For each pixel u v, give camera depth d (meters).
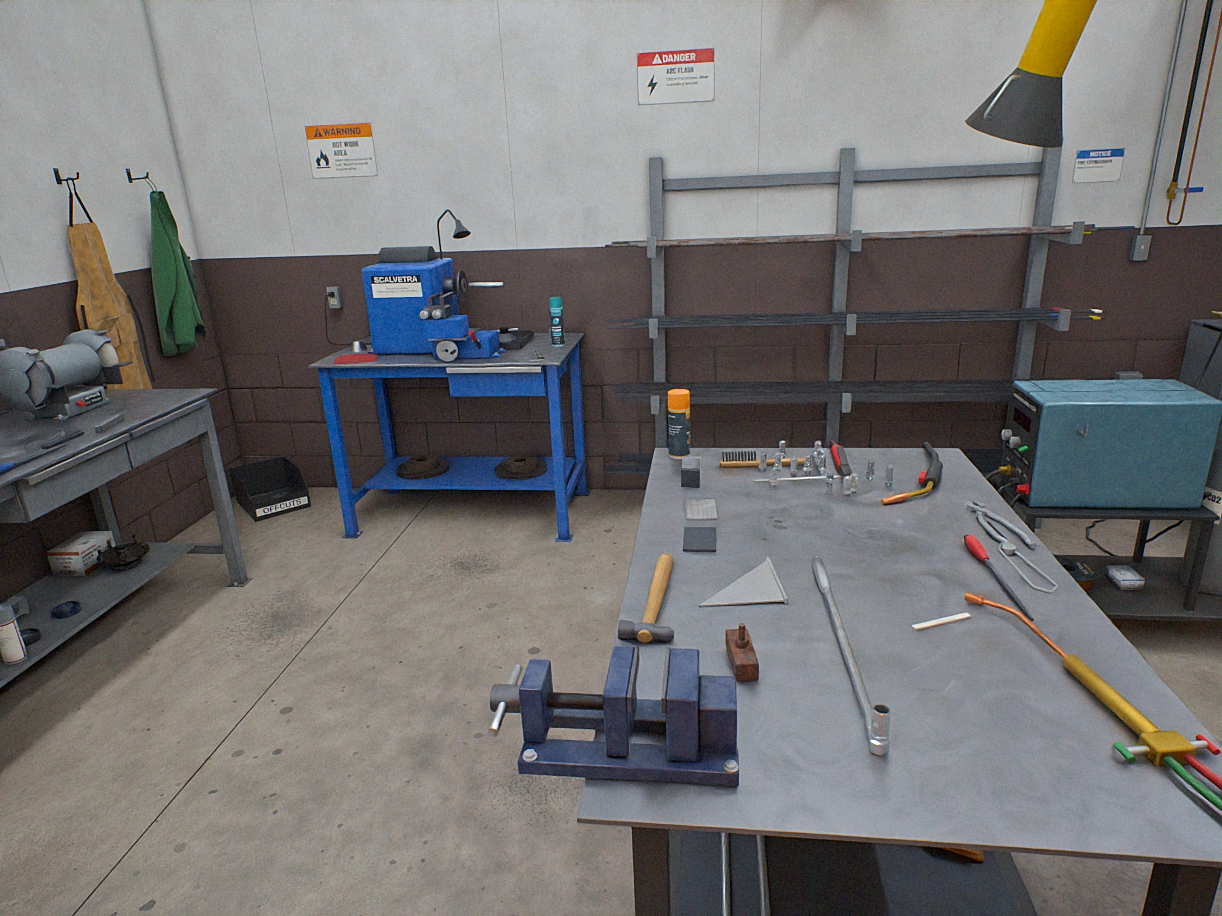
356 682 2.851
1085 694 1.256
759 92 3.706
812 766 1.130
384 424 4.428
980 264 3.841
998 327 3.929
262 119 4.028
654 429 4.325
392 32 3.815
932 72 3.593
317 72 3.919
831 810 1.052
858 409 4.149
